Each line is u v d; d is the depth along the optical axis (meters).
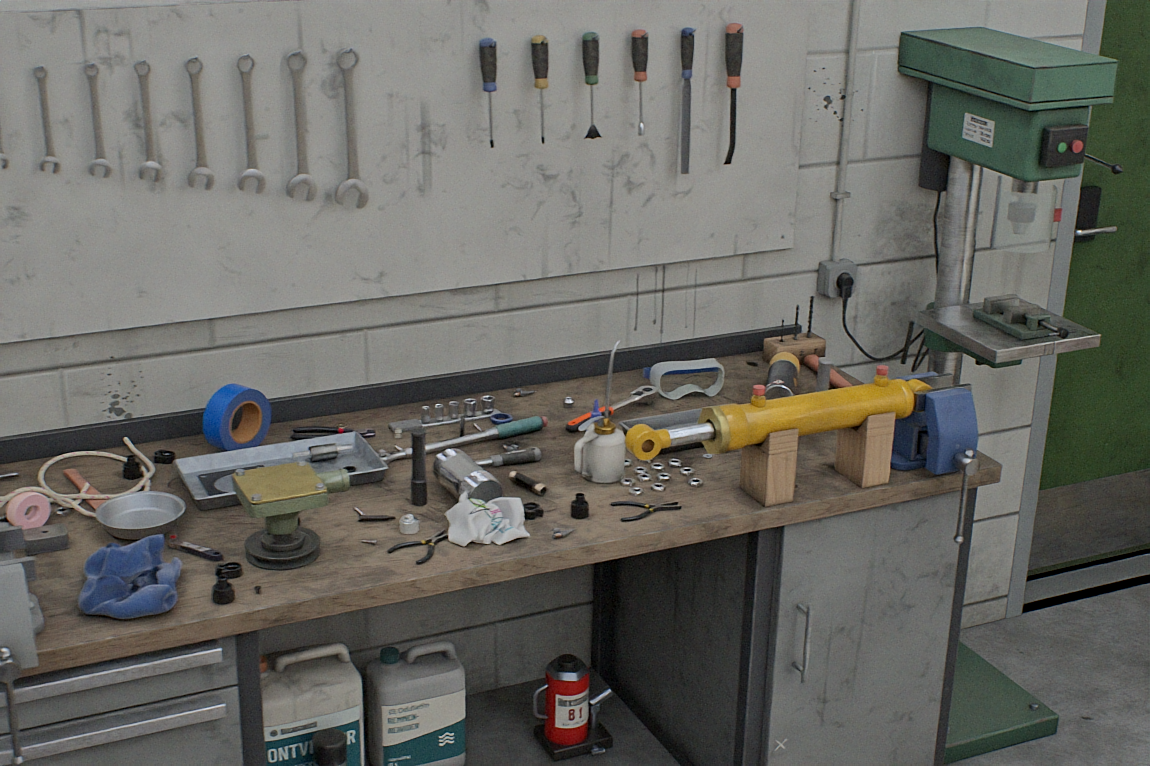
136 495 2.904
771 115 3.553
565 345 3.561
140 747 2.632
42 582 2.676
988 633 4.377
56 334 3.060
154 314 3.126
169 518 2.877
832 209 3.734
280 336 3.273
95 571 2.678
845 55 3.605
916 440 3.145
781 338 3.673
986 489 4.251
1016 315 3.551
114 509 2.879
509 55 3.248
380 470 3.045
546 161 3.363
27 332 3.036
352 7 3.080
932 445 3.080
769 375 3.473
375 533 2.864
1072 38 3.858
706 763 3.481
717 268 3.658
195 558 2.764
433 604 3.651
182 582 2.685
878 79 3.663
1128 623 4.442
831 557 3.119
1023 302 3.751
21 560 2.384
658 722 3.672
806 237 3.730
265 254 3.178
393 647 3.371
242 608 2.609
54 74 2.896
